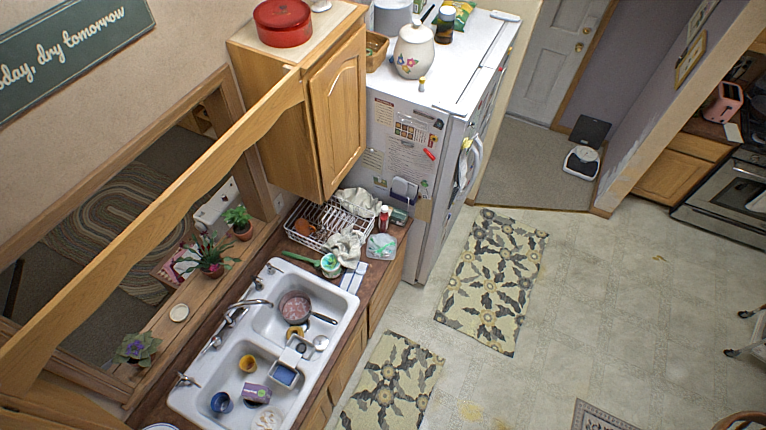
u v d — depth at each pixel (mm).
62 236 3391
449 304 3114
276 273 2231
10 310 3024
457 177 2117
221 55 1434
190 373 1920
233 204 2394
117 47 1068
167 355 1776
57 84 970
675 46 3146
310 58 1375
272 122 1321
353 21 1514
